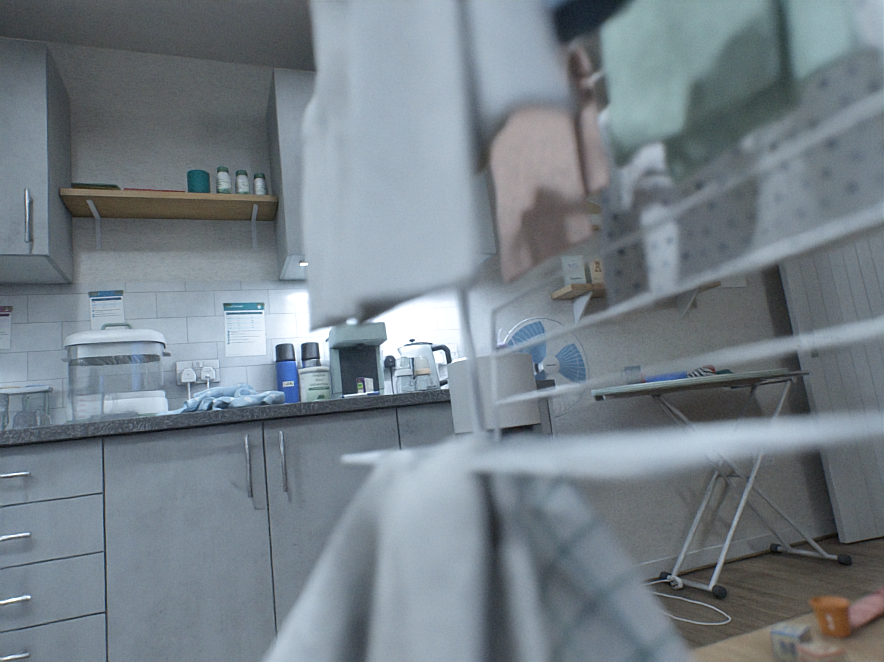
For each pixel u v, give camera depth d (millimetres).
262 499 1648
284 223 2104
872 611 913
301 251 2083
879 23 305
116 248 2183
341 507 1718
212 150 2378
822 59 410
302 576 1645
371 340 2107
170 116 2346
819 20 412
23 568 1432
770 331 3263
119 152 2253
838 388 3068
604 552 466
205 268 2279
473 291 2667
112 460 1541
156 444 1583
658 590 2542
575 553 471
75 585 1461
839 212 511
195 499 1590
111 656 1459
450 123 359
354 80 418
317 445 1729
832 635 865
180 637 1517
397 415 1832
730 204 629
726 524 2903
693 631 2046
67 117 2166
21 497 1458
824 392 3045
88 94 2255
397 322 2500
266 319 2312
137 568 1513
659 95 544
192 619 1534
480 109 344
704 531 2850
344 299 588
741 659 826
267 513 1646
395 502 391
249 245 2355
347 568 498
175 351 2174
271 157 2381
